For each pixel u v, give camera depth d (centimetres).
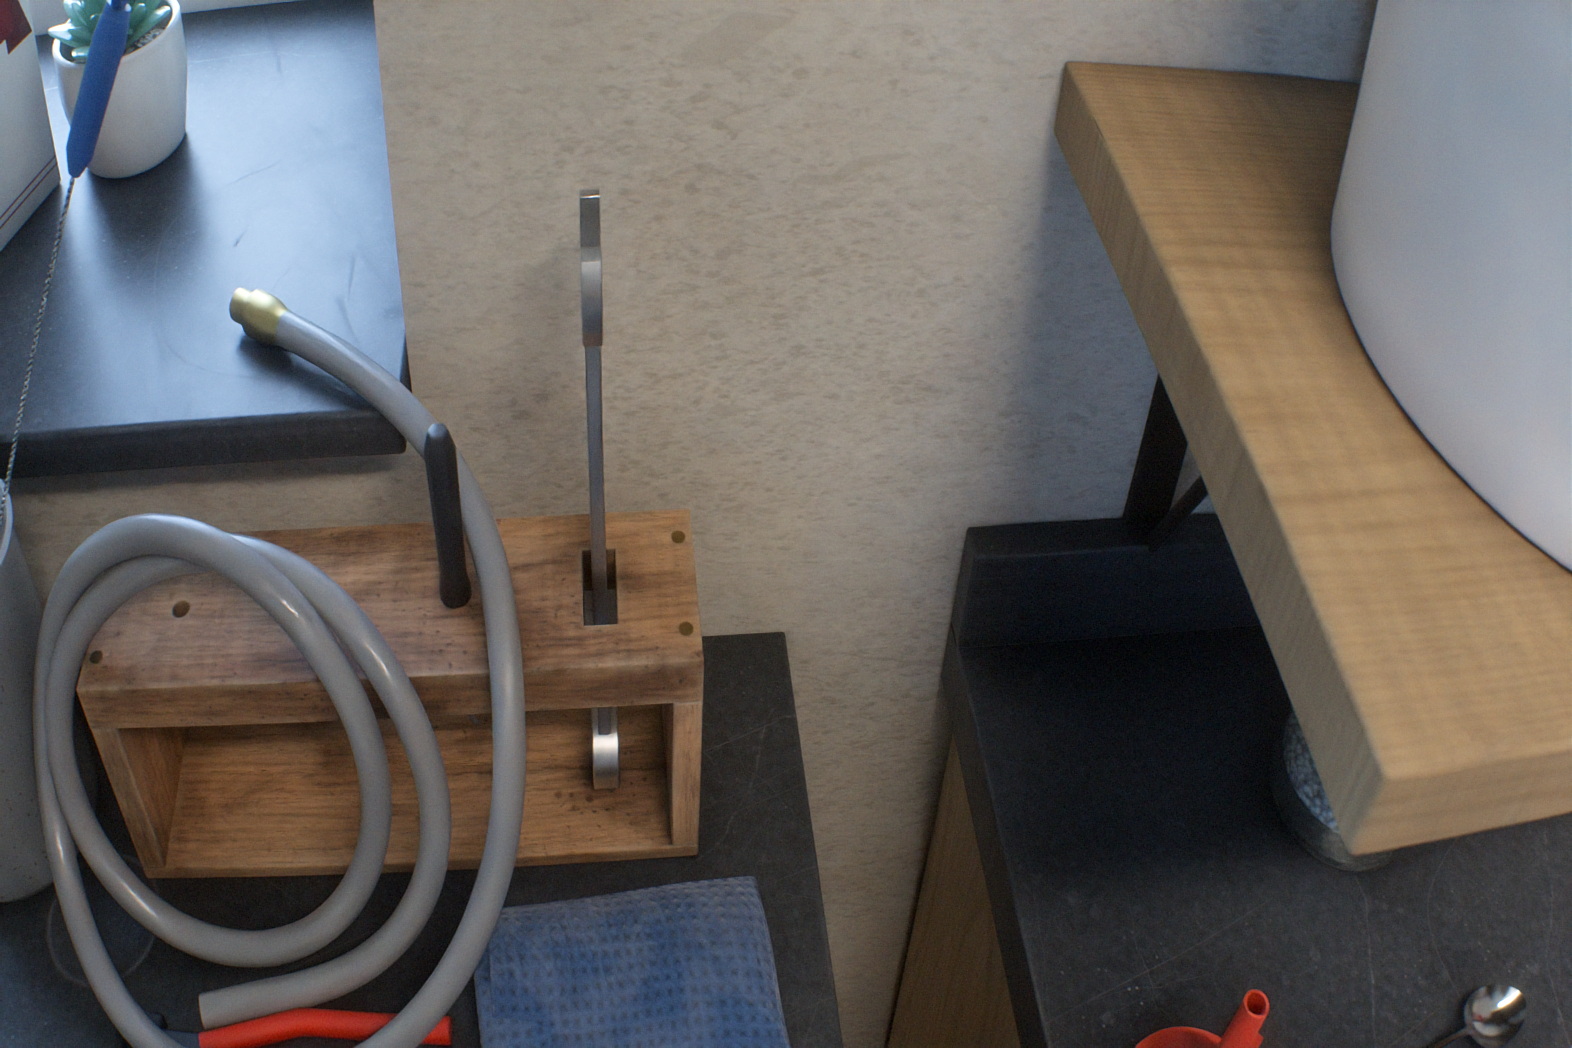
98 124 48.5
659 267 61.8
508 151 57.3
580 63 55.4
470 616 59.4
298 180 71.8
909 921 96.0
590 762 69.0
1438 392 42.4
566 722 70.5
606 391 65.5
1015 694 74.8
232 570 53.8
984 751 72.2
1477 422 41.1
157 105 69.7
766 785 70.0
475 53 54.4
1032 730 73.3
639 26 54.8
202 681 55.9
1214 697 75.6
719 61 56.3
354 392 61.2
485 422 65.6
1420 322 42.6
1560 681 37.2
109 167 70.5
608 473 68.5
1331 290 48.8
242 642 57.5
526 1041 58.8
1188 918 66.4
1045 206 62.6
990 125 59.7
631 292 62.4
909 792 87.1
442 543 57.6
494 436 66.1
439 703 58.3
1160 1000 63.4
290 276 66.4
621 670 58.6
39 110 67.6
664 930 61.5
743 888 64.5
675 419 67.1
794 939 64.5
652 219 60.3
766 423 68.0
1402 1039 62.2
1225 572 75.9
